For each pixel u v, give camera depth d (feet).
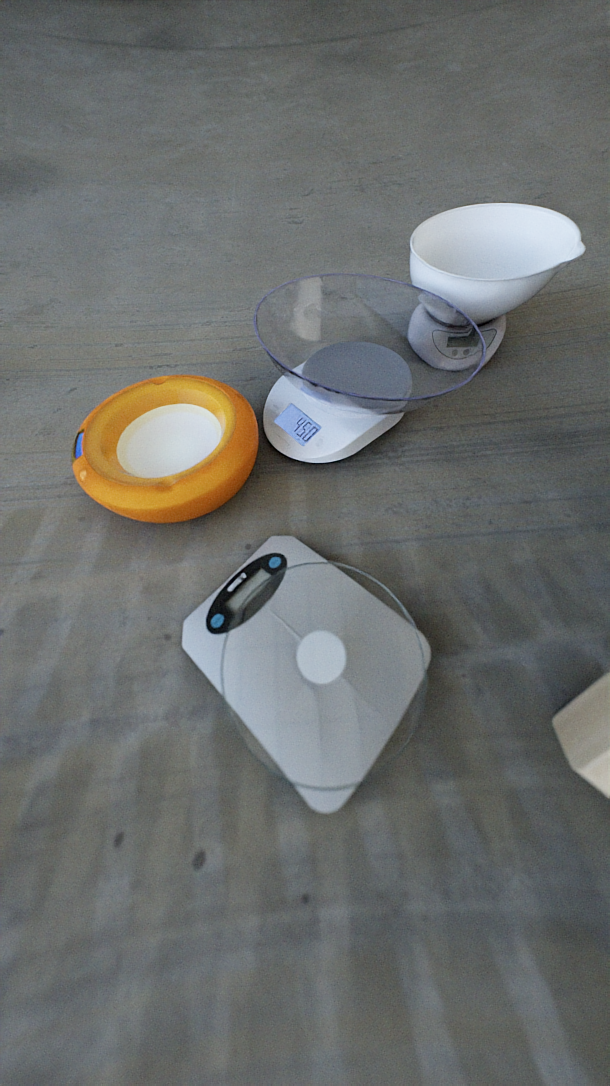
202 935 0.742
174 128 3.783
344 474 1.363
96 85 4.389
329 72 4.613
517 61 4.152
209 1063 0.684
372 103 3.978
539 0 5.123
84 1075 0.692
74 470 1.137
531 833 0.802
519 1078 0.676
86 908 0.772
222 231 2.623
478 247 1.714
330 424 1.337
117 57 4.969
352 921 0.742
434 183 2.887
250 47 5.290
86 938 0.754
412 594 1.091
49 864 0.807
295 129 3.718
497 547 1.170
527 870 0.776
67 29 5.463
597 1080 0.680
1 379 1.741
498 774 0.852
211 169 3.250
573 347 1.726
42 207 2.801
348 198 2.848
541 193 2.631
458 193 2.760
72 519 1.289
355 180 3.022
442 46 4.740
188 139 3.631
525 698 0.933
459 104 3.737
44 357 1.837
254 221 2.698
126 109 4.036
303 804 0.829
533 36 4.481
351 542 1.198
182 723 0.924
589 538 1.178
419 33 5.113
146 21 5.905
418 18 5.464
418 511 1.258
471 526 1.217
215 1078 0.678
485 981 0.712
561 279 2.050
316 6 6.259
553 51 4.144
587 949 0.734
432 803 0.825
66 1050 0.704
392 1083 0.671
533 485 1.302
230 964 0.725
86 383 1.722
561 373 1.632
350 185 2.975
